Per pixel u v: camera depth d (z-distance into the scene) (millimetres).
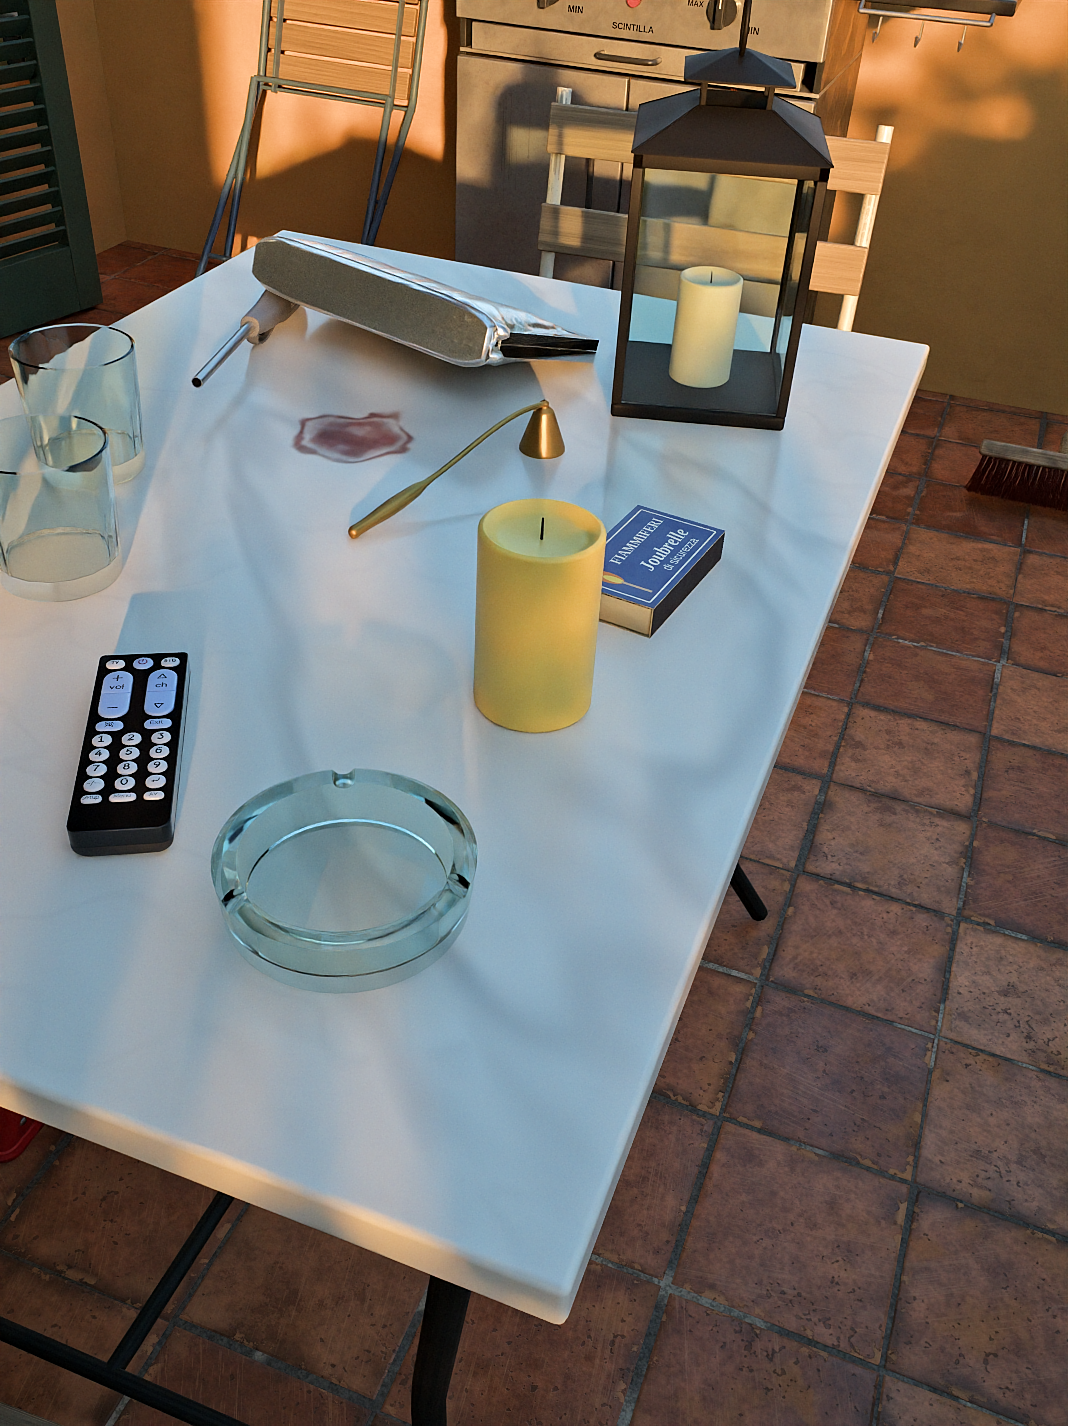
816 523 946
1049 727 2012
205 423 1026
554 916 624
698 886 645
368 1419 1159
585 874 648
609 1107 540
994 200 2754
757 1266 1288
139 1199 1313
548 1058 558
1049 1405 1198
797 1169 1375
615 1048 564
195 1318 1221
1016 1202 1359
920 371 1186
